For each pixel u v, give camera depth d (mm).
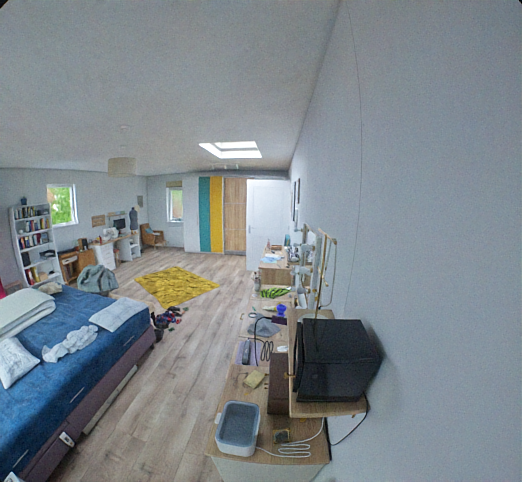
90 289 1921
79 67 577
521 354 68
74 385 800
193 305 3043
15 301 1080
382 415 268
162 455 829
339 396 338
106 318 1450
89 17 298
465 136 148
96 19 327
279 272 2475
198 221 5728
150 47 639
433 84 175
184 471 749
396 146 319
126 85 938
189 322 2583
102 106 1119
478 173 139
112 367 1236
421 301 248
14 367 550
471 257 157
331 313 731
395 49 232
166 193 6262
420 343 230
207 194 5525
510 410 54
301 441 486
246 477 500
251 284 3954
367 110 424
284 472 451
